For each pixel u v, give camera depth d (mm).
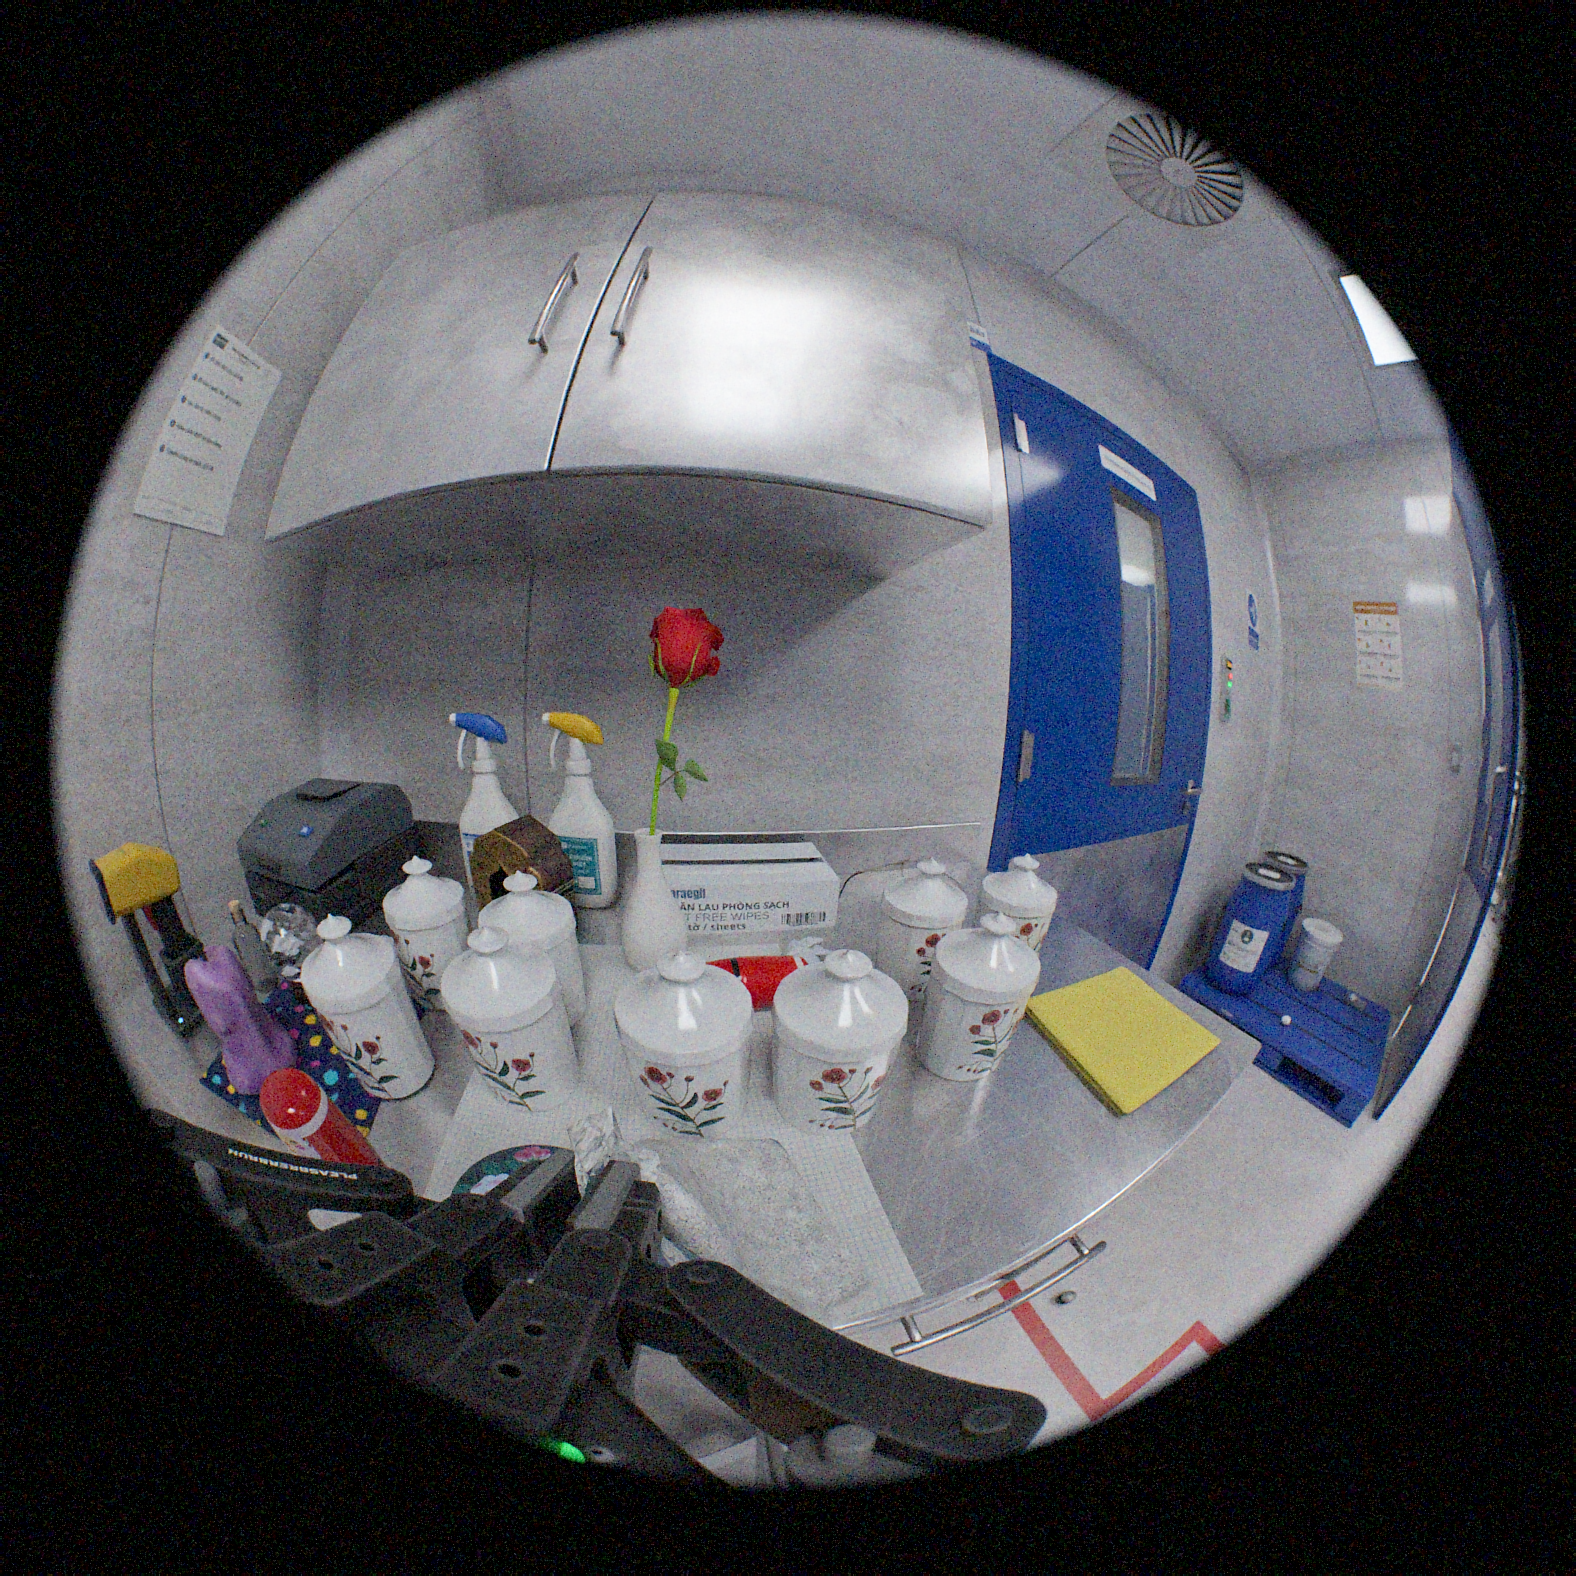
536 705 644
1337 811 839
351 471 254
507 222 196
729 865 557
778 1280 99
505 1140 169
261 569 276
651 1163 74
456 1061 223
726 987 251
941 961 292
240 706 279
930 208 511
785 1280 100
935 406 395
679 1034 206
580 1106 223
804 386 363
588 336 308
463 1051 237
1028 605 810
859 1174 189
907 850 740
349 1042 138
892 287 354
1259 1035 663
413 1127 141
